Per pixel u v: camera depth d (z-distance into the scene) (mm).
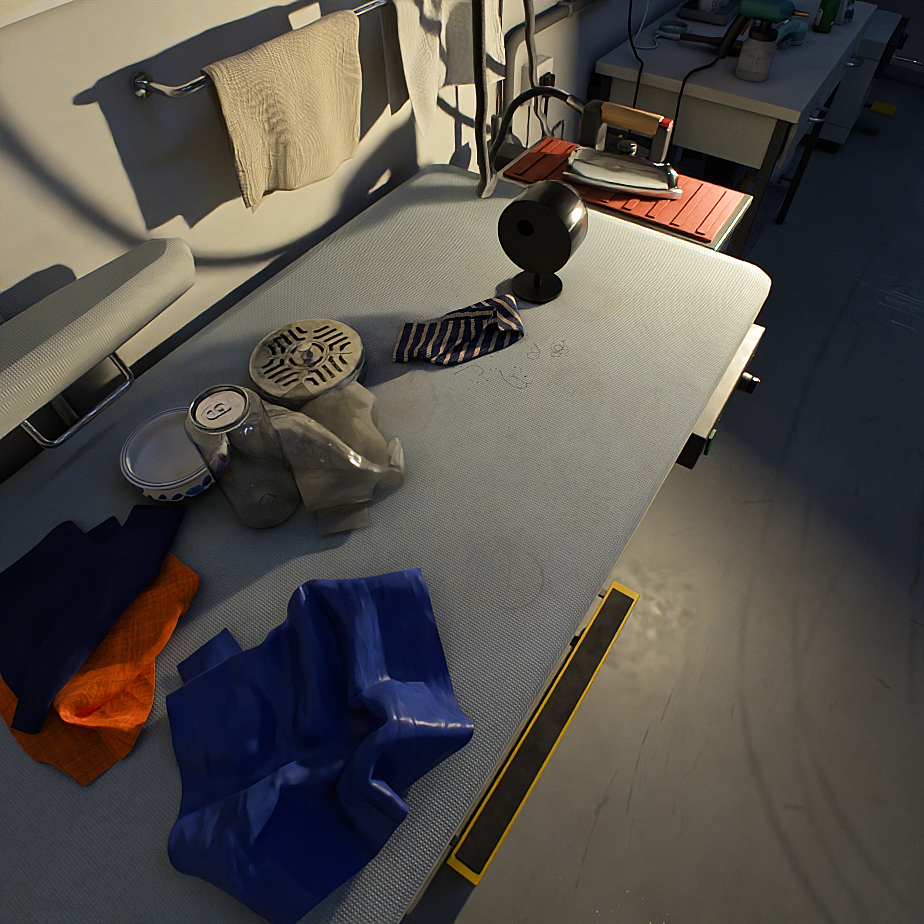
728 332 834
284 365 759
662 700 1397
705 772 1300
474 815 1263
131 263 670
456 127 1224
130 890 456
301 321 810
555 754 1333
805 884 1164
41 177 630
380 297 891
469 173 1109
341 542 645
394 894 457
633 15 1668
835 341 2120
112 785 503
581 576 617
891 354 2077
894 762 1294
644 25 1761
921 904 1129
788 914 1134
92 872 463
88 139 653
